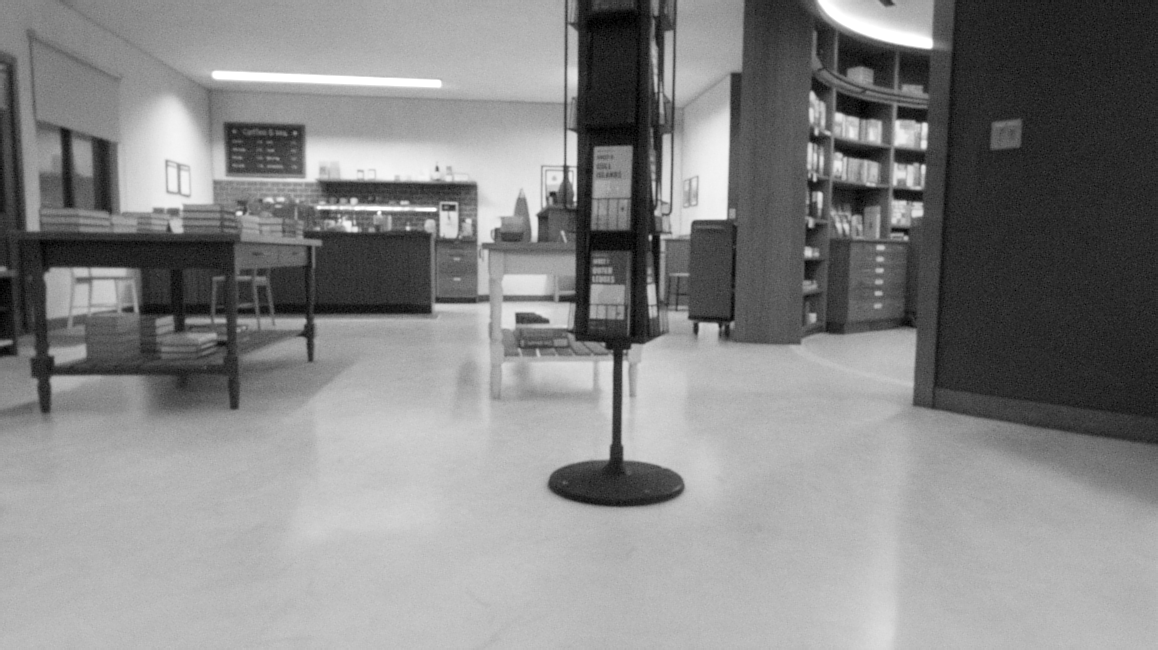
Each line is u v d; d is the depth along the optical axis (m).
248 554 1.686
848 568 1.643
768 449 2.651
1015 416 3.109
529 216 10.693
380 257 8.327
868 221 7.117
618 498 2.032
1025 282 3.059
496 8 6.573
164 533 1.807
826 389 3.867
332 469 2.354
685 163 10.780
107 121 7.270
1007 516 1.985
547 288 10.869
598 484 2.123
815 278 6.706
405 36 7.449
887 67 7.192
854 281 6.585
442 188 10.532
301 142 10.221
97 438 2.712
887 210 7.267
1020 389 3.095
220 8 6.647
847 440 2.793
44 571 1.587
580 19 2.035
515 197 10.686
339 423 2.989
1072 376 2.951
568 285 10.905
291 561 1.651
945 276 3.326
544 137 10.659
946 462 2.505
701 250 6.350
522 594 1.501
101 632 1.336
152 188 8.299
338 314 8.256
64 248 3.085
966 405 3.267
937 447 2.702
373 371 4.309
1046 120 2.970
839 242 6.590
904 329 7.166
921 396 3.431
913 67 7.597
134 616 1.395
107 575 1.570
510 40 7.552
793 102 5.654
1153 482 2.302
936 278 3.345
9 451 2.526
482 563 1.650
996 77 3.108
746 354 5.220
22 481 2.201
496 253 3.442
